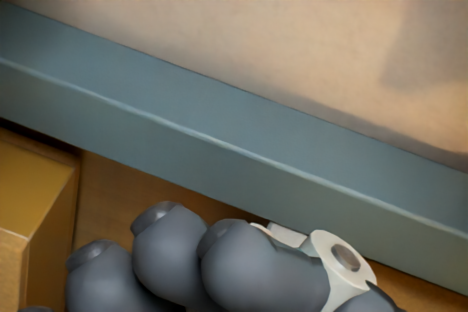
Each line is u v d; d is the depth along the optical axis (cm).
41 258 57.9
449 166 55.7
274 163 51.8
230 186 53.5
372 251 53.2
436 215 51.2
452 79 52.4
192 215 12.5
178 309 13.6
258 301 11.6
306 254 12.0
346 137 53.4
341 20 52.3
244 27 54.3
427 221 51.0
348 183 51.6
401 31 51.7
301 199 52.5
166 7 55.0
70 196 58.9
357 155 52.8
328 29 52.8
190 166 53.5
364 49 52.9
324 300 12.1
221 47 55.4
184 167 53.7
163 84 53.7
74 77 53.1
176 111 52.8
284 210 53.3
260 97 54.1
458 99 53.0
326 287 12.1
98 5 56.2
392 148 53.4
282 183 52.3
